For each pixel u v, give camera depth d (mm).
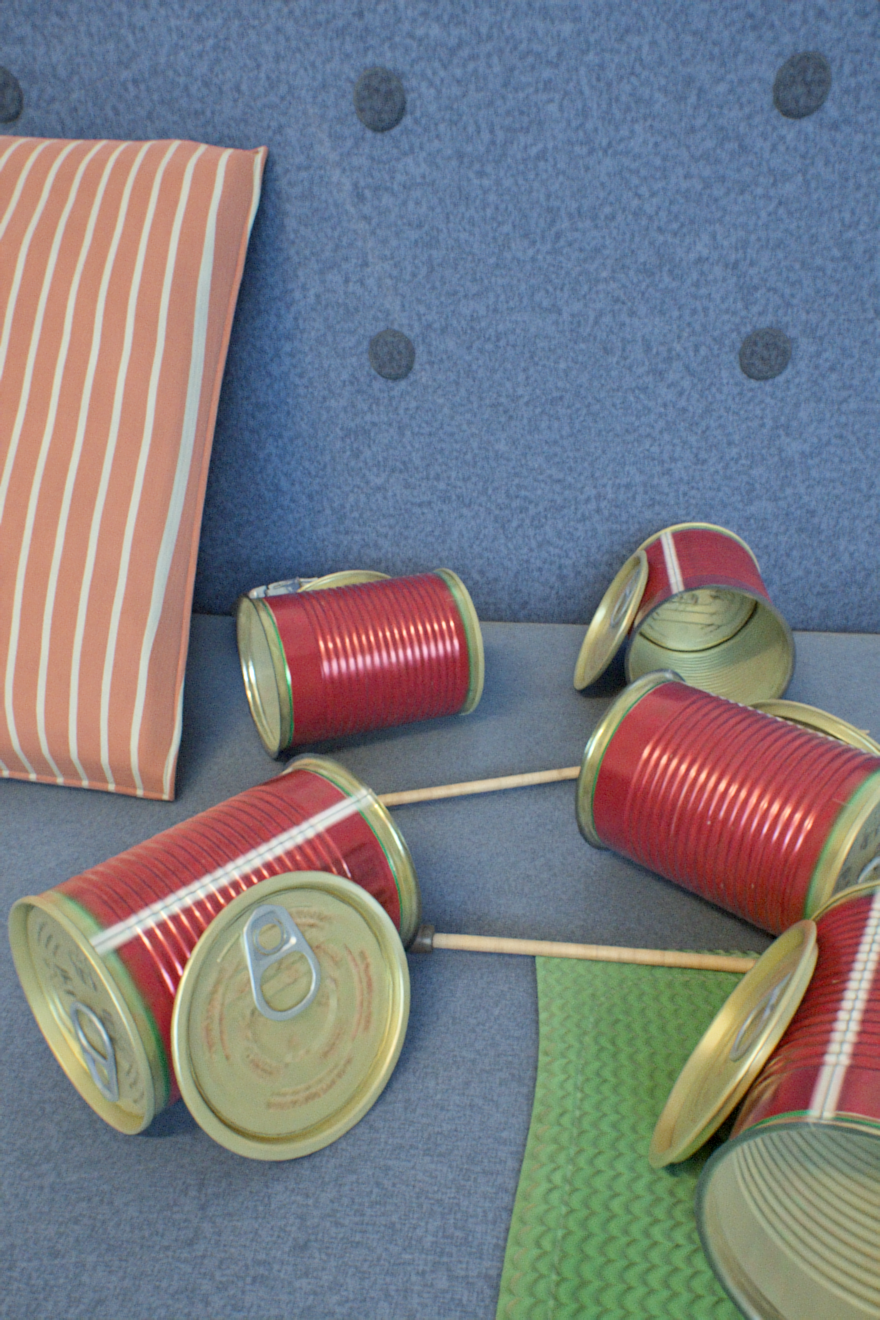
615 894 497
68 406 583
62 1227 358
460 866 518
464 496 774
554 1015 426
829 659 708
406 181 689
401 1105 393
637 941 469
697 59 644
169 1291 337
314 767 430
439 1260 341
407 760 606
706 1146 374
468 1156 373
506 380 735
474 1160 372
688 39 641
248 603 608
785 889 422
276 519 799
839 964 338
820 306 693
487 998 439
